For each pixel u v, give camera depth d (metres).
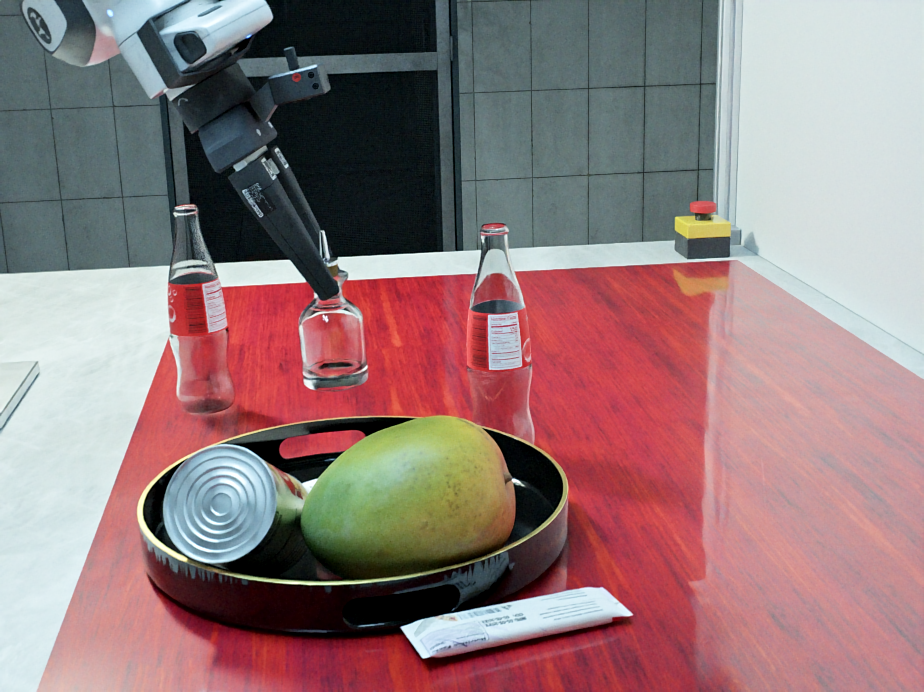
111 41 1.047
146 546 0.917
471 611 0.846
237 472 0.867
